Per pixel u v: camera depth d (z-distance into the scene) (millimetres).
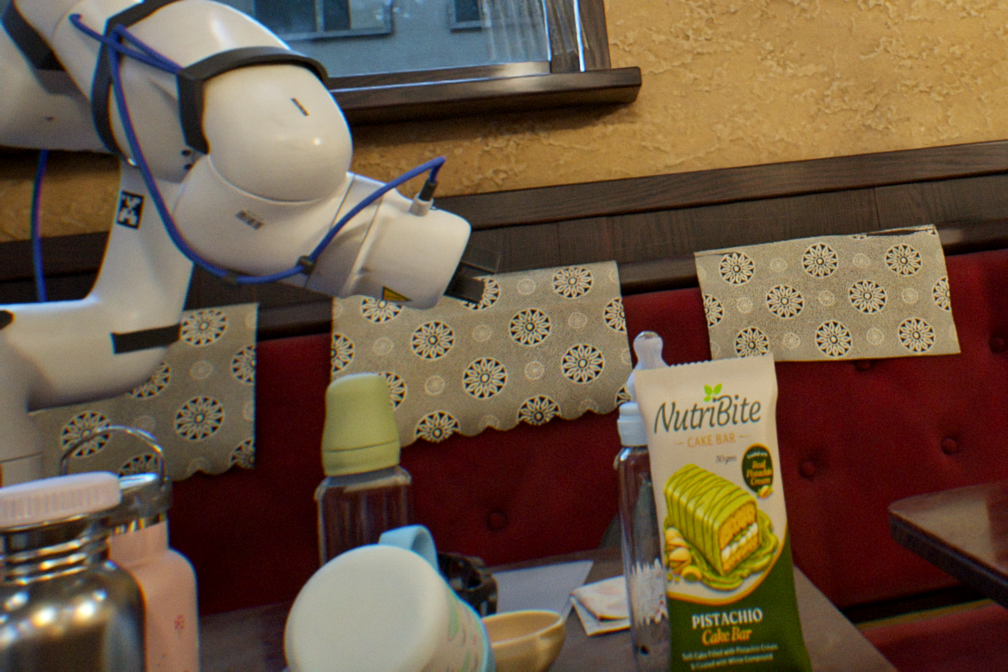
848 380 1515
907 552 1445
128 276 857
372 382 719
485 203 1585
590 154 1650
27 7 744
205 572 1300
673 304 1519
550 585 910
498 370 1431
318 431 1374
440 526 1357
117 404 1347
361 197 676
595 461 1413
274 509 1337
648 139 1671
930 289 1582
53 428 1325
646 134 1673
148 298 854
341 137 654
